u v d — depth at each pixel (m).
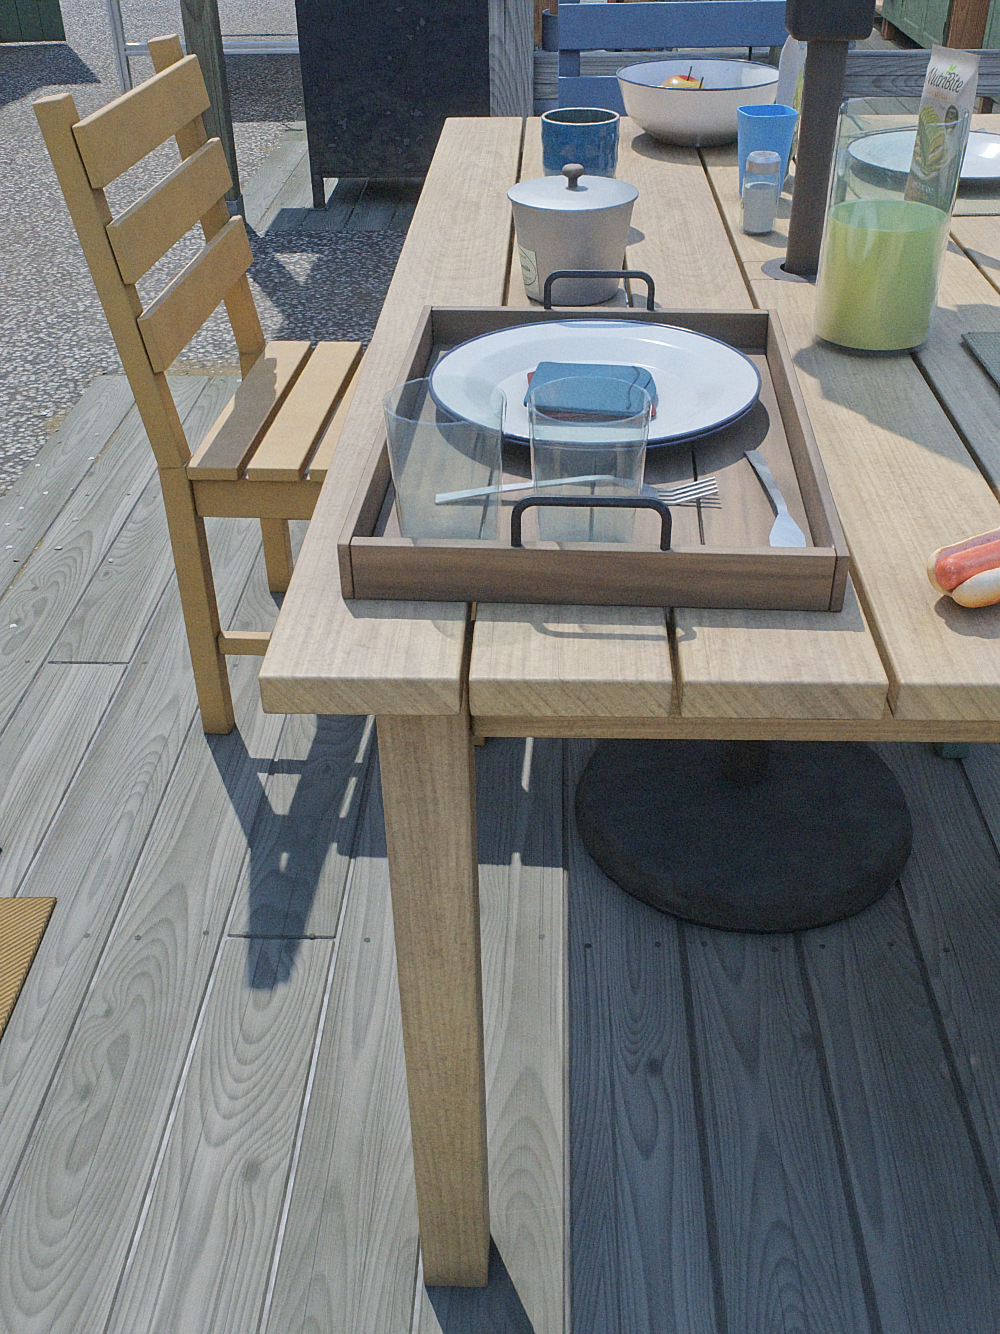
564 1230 1.274
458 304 1.283
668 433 0.947
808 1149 1.343
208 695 1.900
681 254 1.407
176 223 1.700
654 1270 1.236
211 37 3.813
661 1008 1.499
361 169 4.234
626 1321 1.196
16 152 5.050
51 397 3.024
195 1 3.761
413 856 0.922
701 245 1.433
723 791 1.698
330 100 4.120
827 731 0.870
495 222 1.518
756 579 0.794
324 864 1.705
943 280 1.324
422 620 0.802
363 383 1.118
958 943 1.575
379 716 0.854
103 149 1.507
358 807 1.799
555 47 4.166
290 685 0.757
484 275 1.357
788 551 0.786
